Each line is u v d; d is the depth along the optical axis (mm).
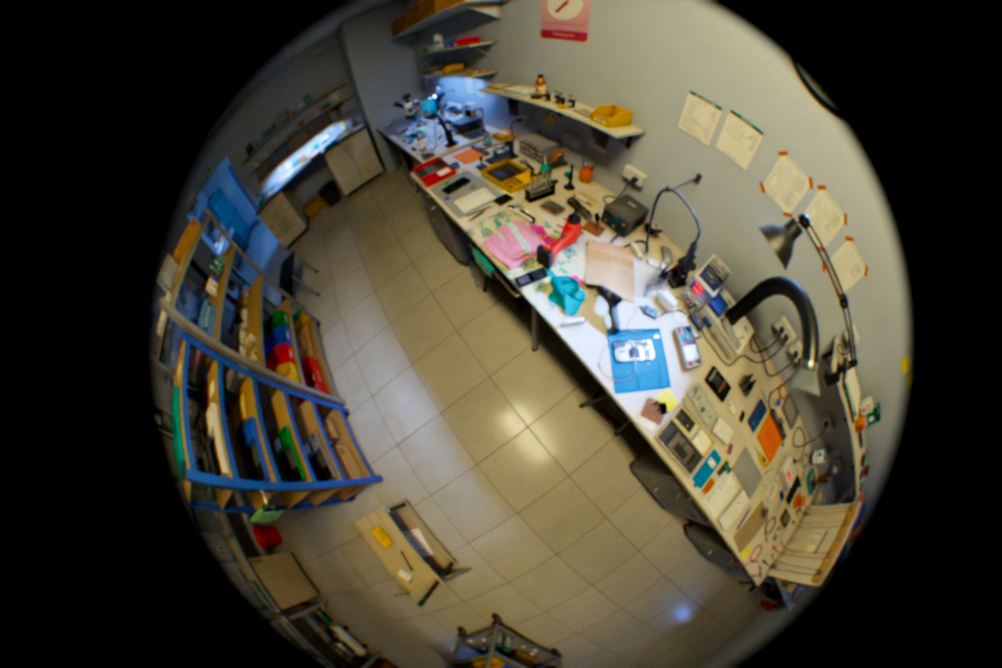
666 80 516
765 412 820
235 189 1637
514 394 1667
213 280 500
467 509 1390
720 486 731
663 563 1181
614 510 1381
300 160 1756
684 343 912
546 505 1408
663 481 1008
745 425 817
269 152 1187
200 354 373
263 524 1003
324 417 1562
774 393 857
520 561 1254
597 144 1105
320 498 945
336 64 886
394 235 2193
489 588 1157
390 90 1607
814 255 468
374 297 1938
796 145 271
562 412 1625
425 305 1900
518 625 1008
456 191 1278
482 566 1231
